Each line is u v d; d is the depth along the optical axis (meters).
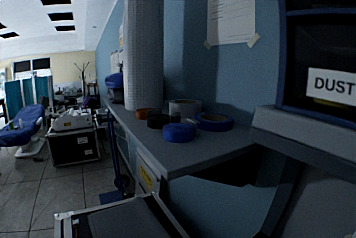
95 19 2.548
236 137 0.389
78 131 2.245
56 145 2.115
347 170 0.071
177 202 0.981
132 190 1.921
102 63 3.702
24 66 4.866
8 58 4.173
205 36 0.574
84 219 0.719
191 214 0.845
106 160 2.601
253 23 0.392
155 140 0.370
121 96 0.805
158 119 0.447
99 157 2.501
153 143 0.354
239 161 0.421
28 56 4.769
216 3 0.490
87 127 2.379
